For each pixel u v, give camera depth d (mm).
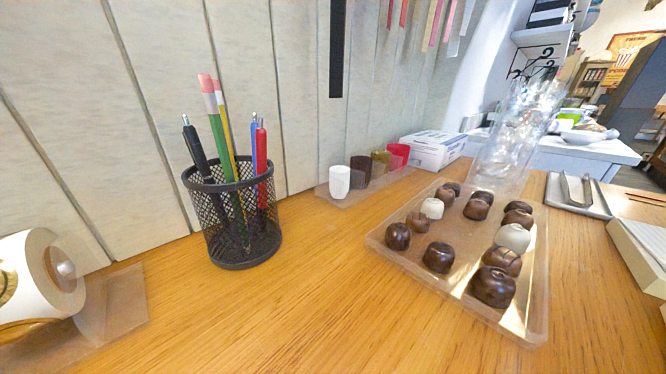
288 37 248
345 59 322
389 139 508
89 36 148
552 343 145
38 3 131
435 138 469
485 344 144
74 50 146
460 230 262
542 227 270
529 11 1145
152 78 178
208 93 124
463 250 229
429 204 274
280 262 210
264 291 180
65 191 169
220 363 132
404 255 221
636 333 152
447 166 480
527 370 131
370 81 382
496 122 1123
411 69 467
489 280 164
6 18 125
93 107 161
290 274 197
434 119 582
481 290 168
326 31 281
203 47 195
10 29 127
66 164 161
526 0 1019
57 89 147
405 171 453
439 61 530
